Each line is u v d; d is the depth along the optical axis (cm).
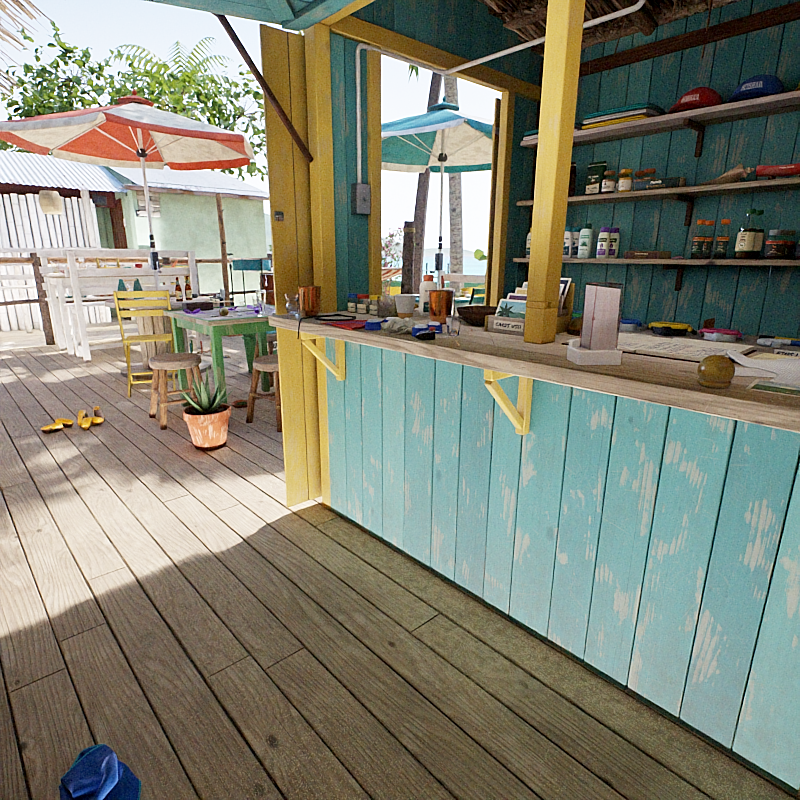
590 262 258.4
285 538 218.4
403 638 161.1
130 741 126.8
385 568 196.9
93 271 560.5
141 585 187.1
